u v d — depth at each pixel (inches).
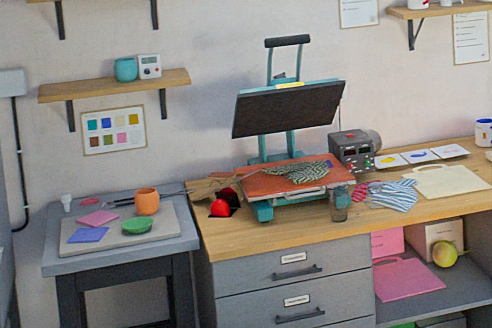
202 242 111.47
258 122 115.94
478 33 140.28
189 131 127.44
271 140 131.60
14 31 118.13
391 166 126.26
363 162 122.18
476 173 123.77
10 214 120.89
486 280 121.87
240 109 111.45
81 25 120.80
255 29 128.71
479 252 125.83
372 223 108.21
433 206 112.52
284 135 132.15
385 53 135.76
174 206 117.71
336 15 132.44
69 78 121.16
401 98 137.56
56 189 122.44
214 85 127.79
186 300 108.55
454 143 137.88
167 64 125.23
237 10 127.50
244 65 128.85
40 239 122.59
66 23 120.14
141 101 124.70
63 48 120.42
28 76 119.41
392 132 137.79
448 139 140.10
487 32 140.77
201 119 127.79
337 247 107.62
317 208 114.09
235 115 112.53
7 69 117.74
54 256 103.77
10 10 117.64
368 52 134.84
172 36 124.97
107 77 122.24
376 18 134.38
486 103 142.50
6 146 119.62
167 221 111.02
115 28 122.31
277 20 129.60
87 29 121.12
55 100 113.39
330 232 106.46
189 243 106.36
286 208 114.71
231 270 103.62
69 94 113.86
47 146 121.34
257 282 104.85
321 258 107.12
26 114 119.94
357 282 109.07
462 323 131.40
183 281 108.12
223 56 127.68
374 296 110.89
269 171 116.21
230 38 127.68
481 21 140.18
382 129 137.18
